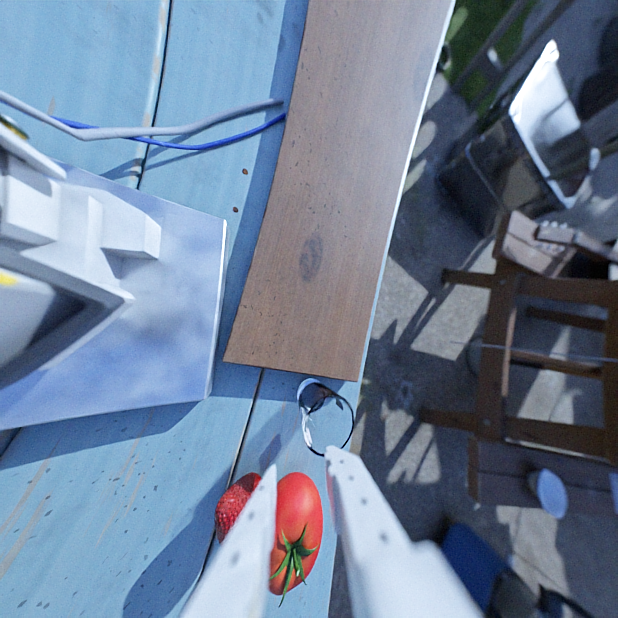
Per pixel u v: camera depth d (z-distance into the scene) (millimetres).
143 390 126
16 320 67
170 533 147
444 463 1335
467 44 1436
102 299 75
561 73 1827
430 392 1319
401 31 212
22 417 112
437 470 1307
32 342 75
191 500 151
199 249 139
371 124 199
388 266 1204
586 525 1827
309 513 143
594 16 1915
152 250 124
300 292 166
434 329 1354
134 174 143
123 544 139
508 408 1623
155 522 144
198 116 159
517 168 1170
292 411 181
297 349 164
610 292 773
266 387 172
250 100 174
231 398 161
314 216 173
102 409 120
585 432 762
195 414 151
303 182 170
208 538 155
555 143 1170
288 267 162
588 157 1282
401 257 1247
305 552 138
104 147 139
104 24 144
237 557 51
